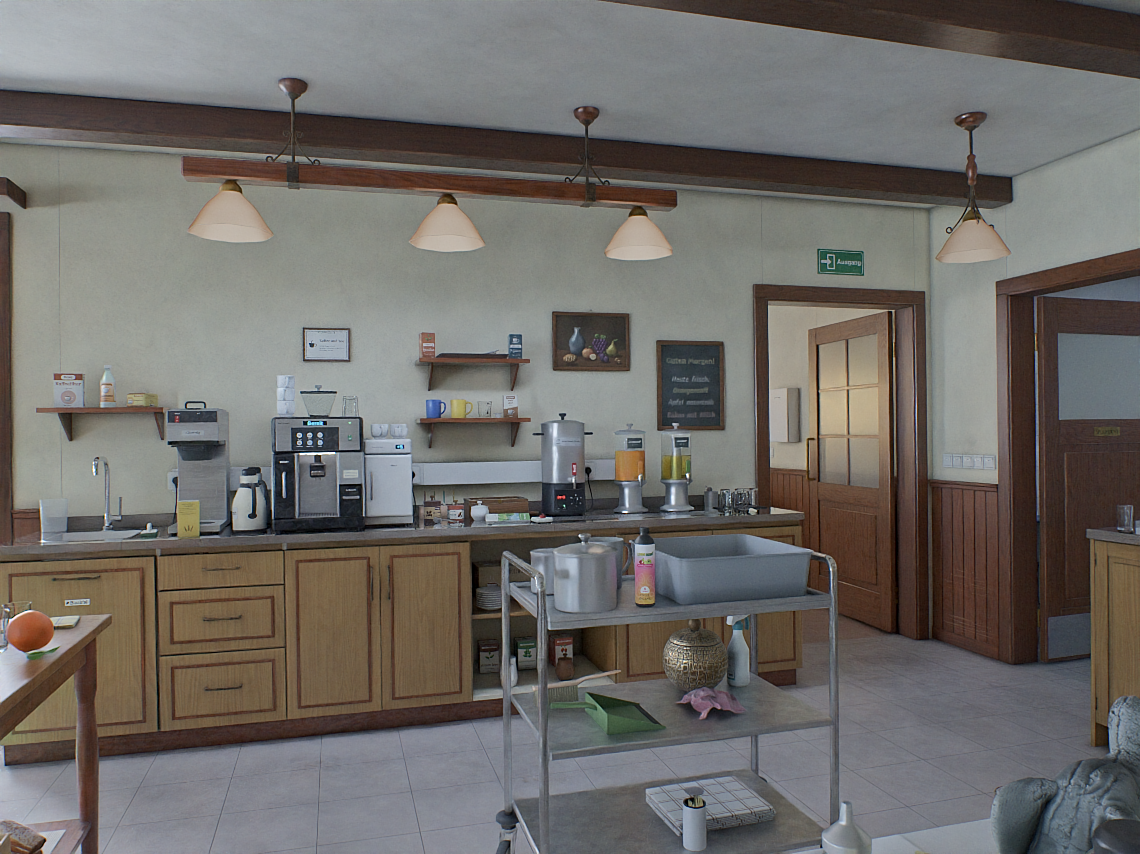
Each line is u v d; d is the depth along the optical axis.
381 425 3.854
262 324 4.125
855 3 2.431
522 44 2.938
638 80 3.254
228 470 3.939
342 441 3.667
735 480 4.830
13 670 1.857
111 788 3.104
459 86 3.289
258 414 4.119
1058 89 3.363
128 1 2.594
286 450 3.602
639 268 4.671
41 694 1.994
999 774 3.136
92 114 3.309
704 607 2.168
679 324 4.736
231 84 3.232
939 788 3.025
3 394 3.794
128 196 3.959
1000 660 4.653
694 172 4.026
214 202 3.080
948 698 4.036
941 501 5.116
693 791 2.223
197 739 3.517
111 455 3.937
